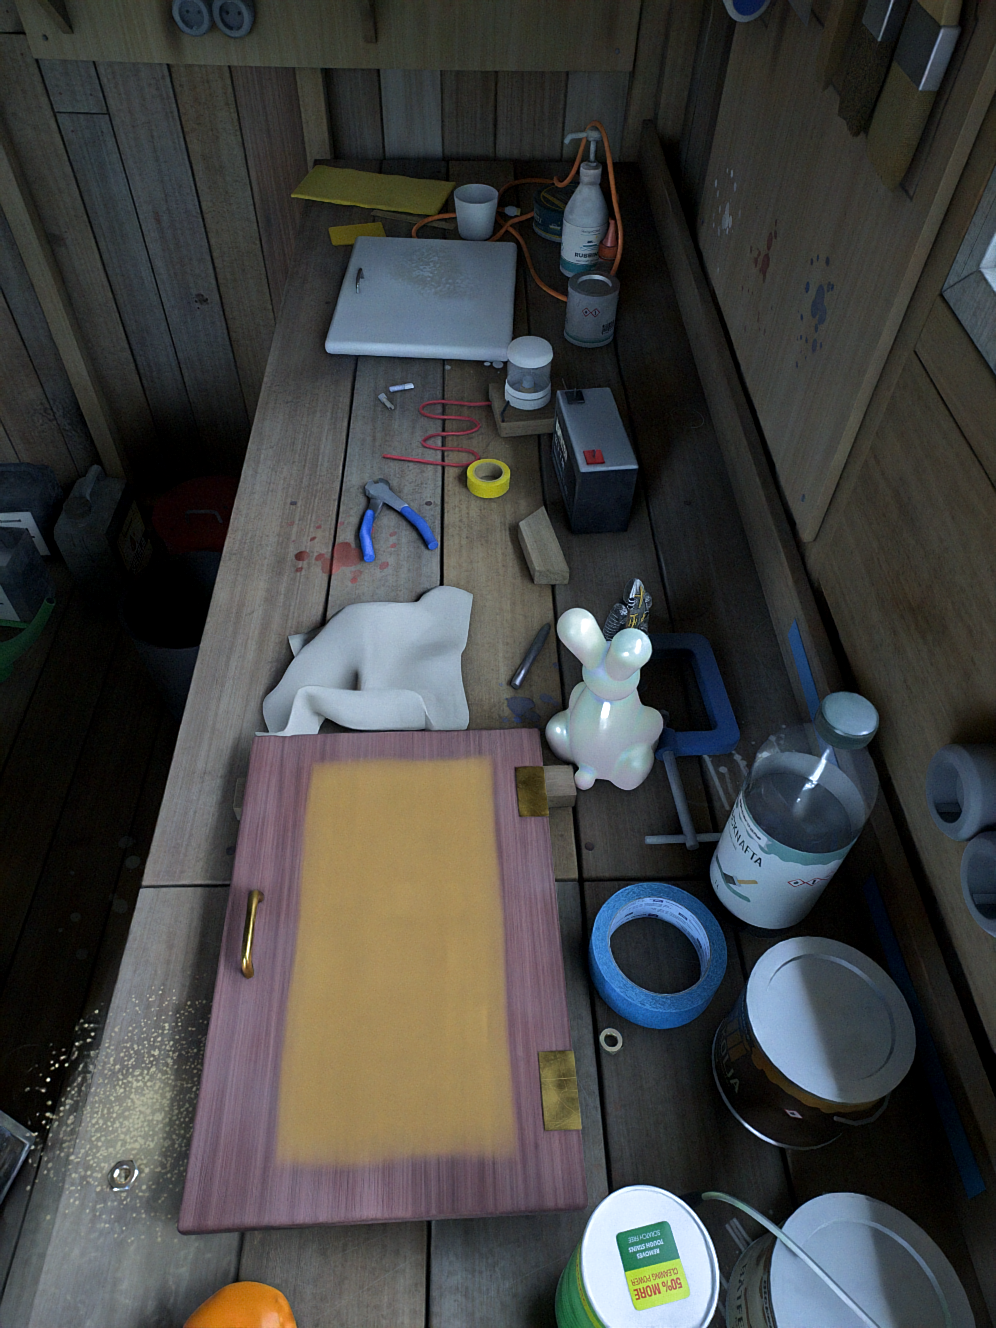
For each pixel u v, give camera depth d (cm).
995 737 60.8
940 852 67.8
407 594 99.2
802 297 90.9
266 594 98.8
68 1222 61.5
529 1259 60.5
